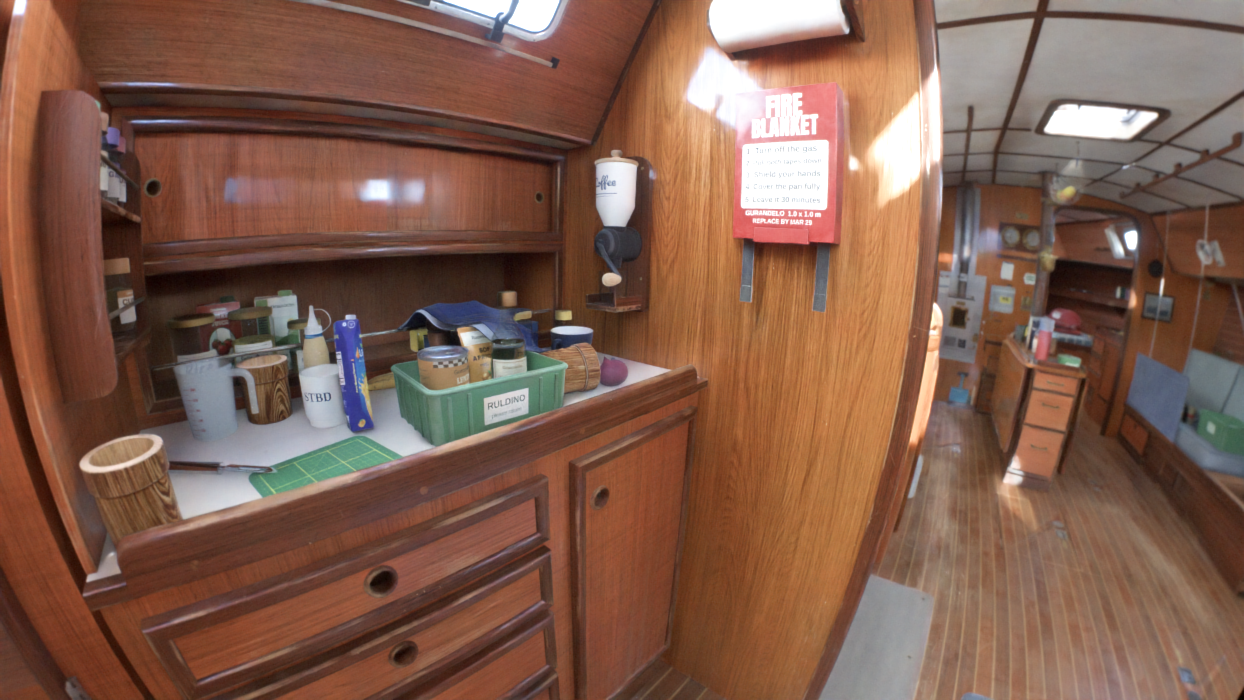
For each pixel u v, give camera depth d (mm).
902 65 562
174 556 261
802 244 717
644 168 934
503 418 621
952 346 3122
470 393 572
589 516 708
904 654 1042
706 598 999
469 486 534
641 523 835
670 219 927
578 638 738
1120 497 1573
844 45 618
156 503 276
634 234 967
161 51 359
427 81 682
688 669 1072
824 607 787
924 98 546
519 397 634
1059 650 864
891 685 942
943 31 972
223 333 716
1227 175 936
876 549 699
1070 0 625
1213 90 584
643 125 933
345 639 397
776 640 873
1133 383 2117
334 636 386
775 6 576
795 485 813
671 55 852
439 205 894
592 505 703
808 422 782
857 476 725
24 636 149
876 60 589
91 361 255
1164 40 549
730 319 867
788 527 832
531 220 1087
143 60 347
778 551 852
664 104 887
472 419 581
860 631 1171
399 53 613
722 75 785
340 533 391
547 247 1090
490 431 535
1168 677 569
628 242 946
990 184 2832
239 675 300
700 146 849
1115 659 734
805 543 808
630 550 823
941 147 548
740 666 949
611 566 783
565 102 909
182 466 401
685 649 1070
